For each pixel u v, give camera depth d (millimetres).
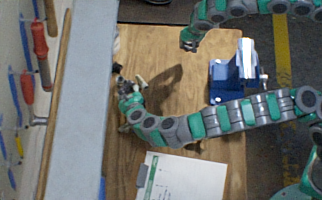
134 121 2418
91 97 1355
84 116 1329
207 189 2452
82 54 1416
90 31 1452
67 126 1315
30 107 1935
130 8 3163
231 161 2525
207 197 2434
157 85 2715
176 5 3180
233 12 2404
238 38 2862
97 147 1290
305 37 4072
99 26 1460
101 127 1316
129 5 3173
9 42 1812
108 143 2557
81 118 1326
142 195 2433
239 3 2374
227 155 2539
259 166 3565
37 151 2362
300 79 3893
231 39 2858
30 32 2081
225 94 2680
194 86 2716
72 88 1366
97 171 1261
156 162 2511
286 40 4054
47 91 2163
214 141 2573
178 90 2703
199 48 2827
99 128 1314
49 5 2112
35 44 1989
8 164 1665
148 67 2765
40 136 2399
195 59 2794
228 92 2686
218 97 2671
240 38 2863
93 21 1468
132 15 3139
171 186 2456
